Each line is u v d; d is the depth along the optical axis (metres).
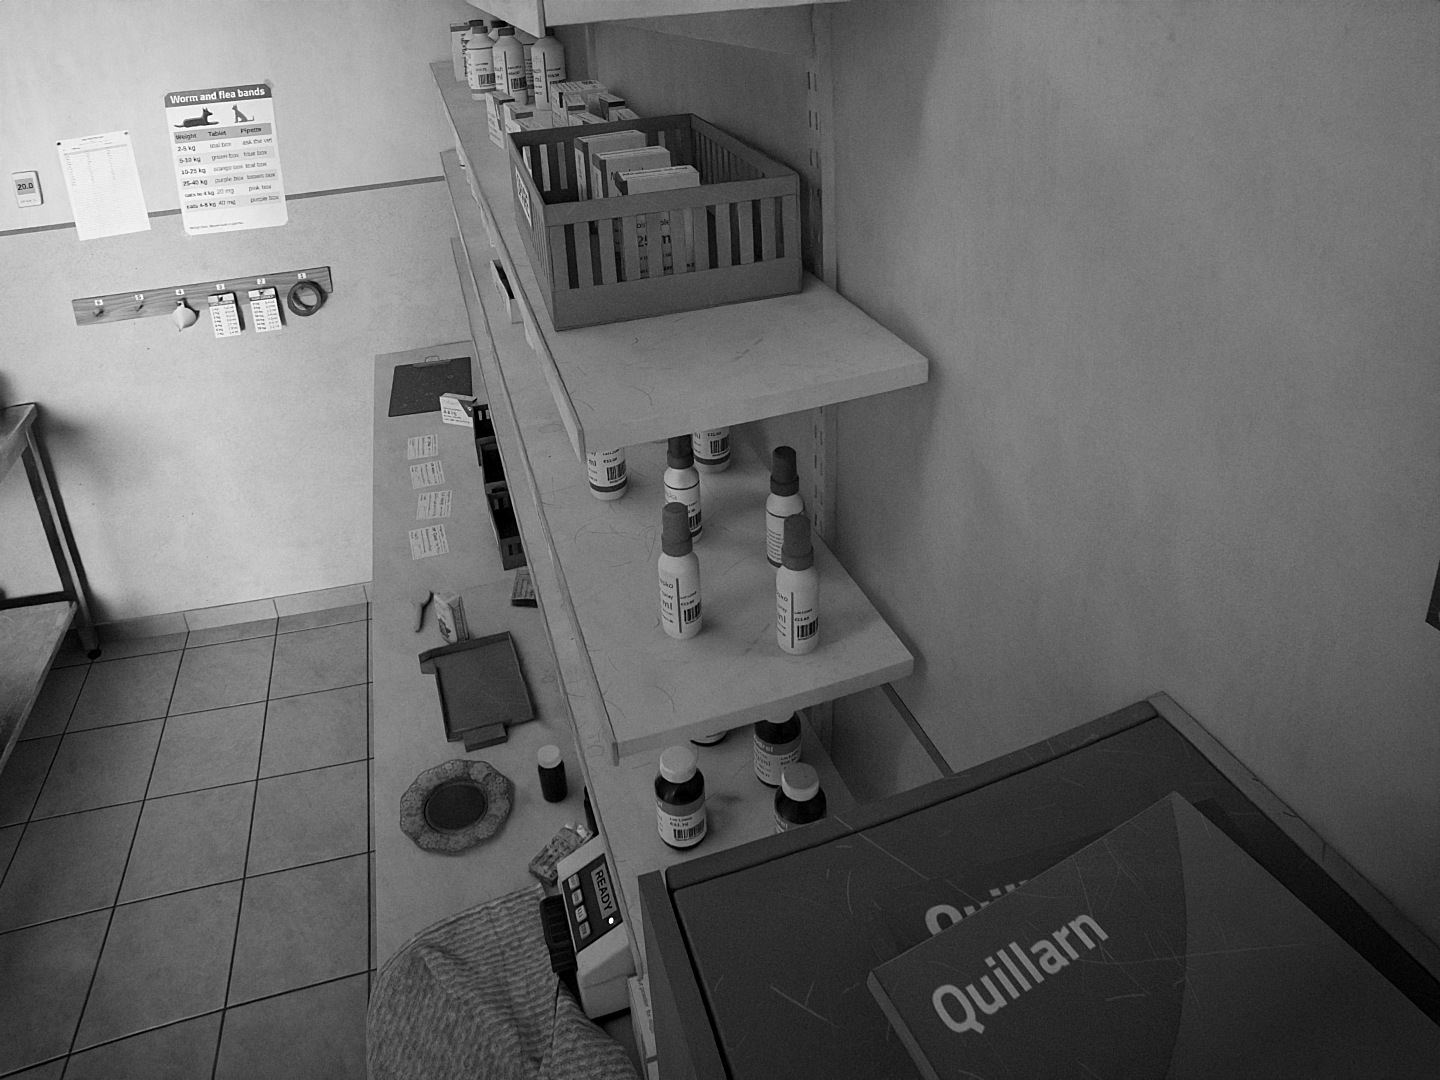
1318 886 0.319
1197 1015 0.248
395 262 2.739
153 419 2.638
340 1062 1.551
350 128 2.625
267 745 2.329
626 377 0.615
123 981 1.701
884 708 0.755
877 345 0.634
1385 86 0.292
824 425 0.796
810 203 0.772
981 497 0.582
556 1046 0.850
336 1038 1.592
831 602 0.739
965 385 0.590
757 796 0.823
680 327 0.691
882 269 0.686
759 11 0.711
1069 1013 0.252
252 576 2.820
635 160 0.830
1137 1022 0.248
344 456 2.820
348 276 2.710
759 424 1.001
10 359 2.490
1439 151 0.276
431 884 1.079
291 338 2.702
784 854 0.362
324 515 2.842
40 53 2.356
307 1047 1.577
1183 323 0.400
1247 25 0.347
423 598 1.646
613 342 0.672
